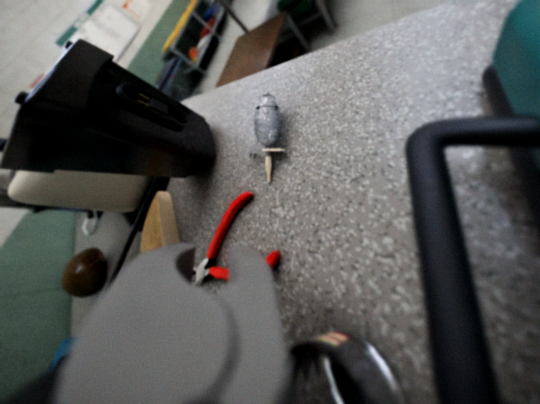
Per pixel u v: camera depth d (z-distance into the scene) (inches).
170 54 121.70
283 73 11.01
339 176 6.17
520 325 3.10
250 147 9.97
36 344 13.75
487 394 2.18
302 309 5.21
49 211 36.88
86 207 11.77
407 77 6.13
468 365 2.31
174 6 127.81
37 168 6.69
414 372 3.57
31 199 10.08
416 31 6.63
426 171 3.39
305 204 6.52
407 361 3.68
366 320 4.30
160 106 9.08
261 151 9.25
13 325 14.57
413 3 43.05
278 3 57.03
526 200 3.60
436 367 2.52
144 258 3.50
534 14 2.88
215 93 16.76
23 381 11.58
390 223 4.78
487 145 3.19
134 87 8.42
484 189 4.00
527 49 2.89
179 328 1.99
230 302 2.43
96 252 15.45
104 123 6.46
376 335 4.10
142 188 14.04
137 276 2.88
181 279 2.87
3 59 70.14
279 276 6.02
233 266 4.09
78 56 6.97
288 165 7.76
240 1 153.44
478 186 4.08
